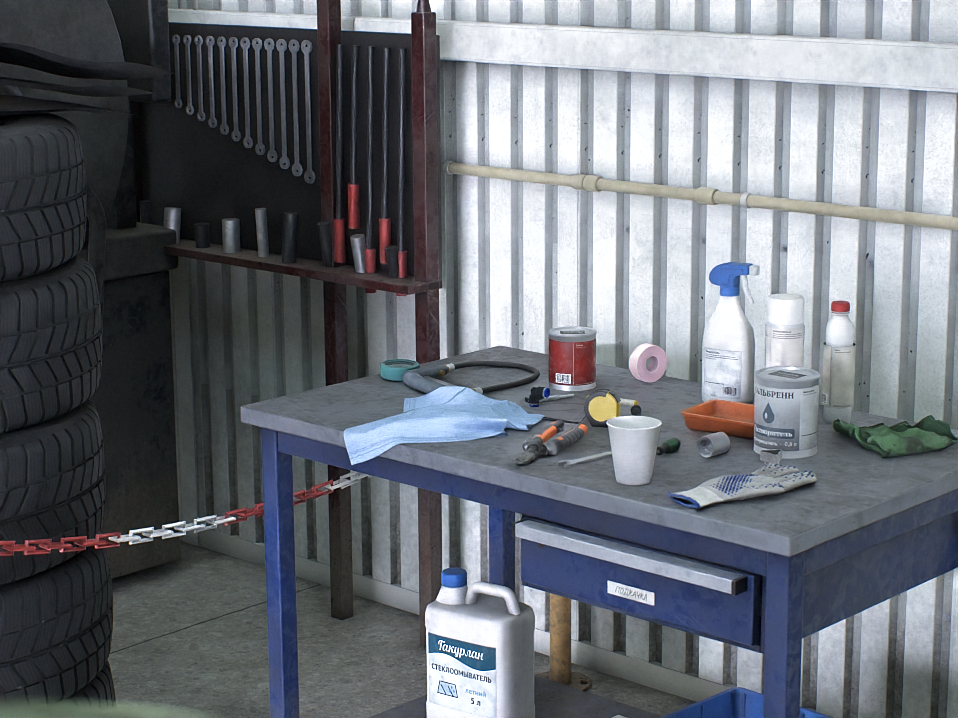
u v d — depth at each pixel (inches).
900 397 155.88
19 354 138.82
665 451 128.48
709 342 140.90
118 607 198.89
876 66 150.00
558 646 176.71
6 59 151.87
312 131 188.64
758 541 113.47
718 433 128.68
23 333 139.08
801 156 158.16
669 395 144.46
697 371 169.33
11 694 142.01
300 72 188.44
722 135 162.92
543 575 126.87
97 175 185.57
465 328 185.85
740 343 139.76
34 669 143.00
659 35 163.03
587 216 174.66
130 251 197.23
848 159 155.31
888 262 154.40
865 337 157.63
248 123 193.48
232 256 193.77
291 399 144.14
